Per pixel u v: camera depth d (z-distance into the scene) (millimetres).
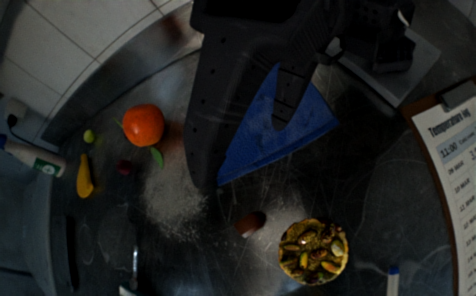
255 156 214
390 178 160
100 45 297
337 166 187
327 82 225
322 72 233
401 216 142
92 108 421
